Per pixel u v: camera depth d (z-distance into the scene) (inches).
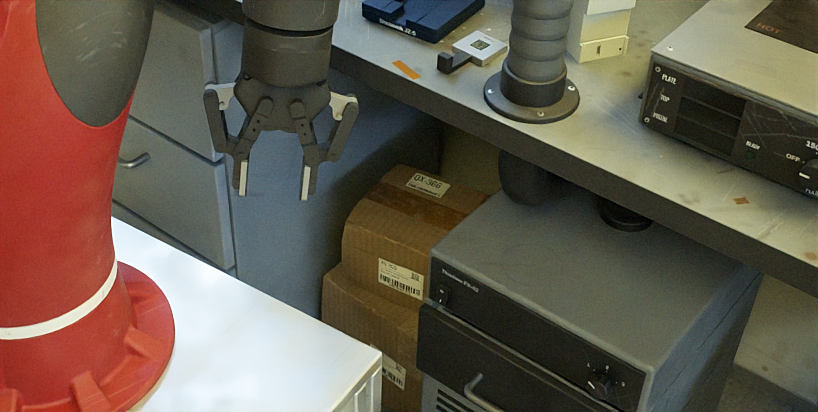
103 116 27.69
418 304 61.45
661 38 42.47
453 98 38.85
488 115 38.08
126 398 32.94
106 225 31.11
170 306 36.08
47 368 31.89
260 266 60.25
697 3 44.74
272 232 59.75
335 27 42.57
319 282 66.31
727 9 37.71
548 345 46.68
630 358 44.05
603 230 50.16
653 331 45.17
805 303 62.82
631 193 35.57
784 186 35.28
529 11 35.80
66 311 31.12
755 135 34.37
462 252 48.75
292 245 61.99
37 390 32.26
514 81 37.62
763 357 66.99
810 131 33.03
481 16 43.50
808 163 33.10
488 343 49.07
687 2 44.79
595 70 40.53
